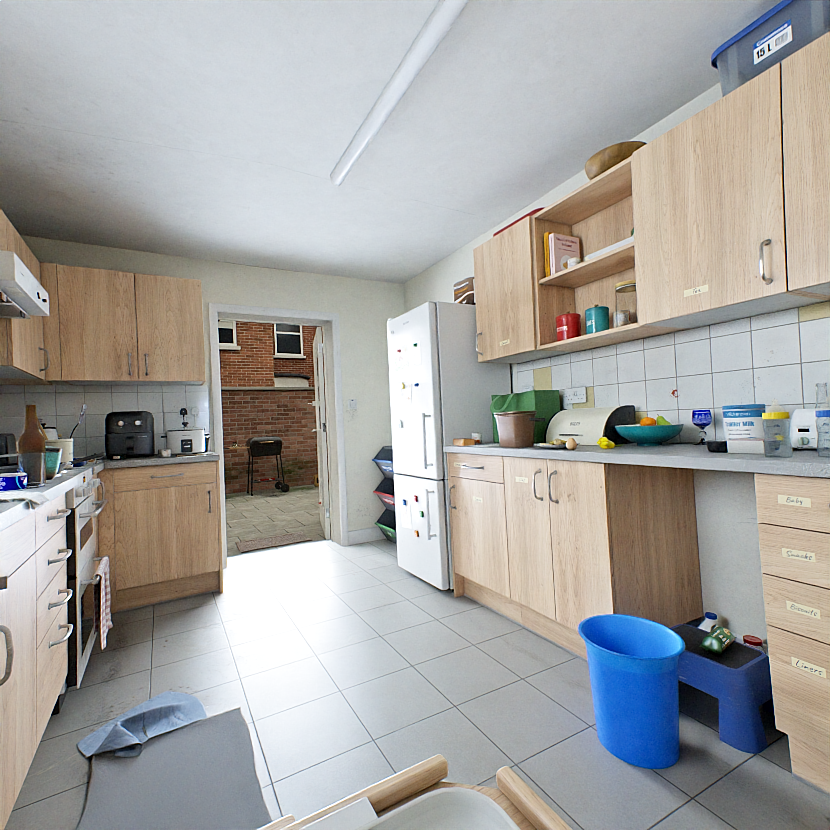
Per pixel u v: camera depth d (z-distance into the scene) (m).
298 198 2.690
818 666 1.243
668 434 1.933
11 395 3.004
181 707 1.790
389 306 4.330
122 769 1.495
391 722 1.643
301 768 1.452
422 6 1.512
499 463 2.341
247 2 1.477
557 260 2.416
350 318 4.136
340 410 4.041
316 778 1.409
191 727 1.666
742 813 1.247
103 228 2.996
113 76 1.757
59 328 2.877
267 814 1.282
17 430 3.011
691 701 1.703
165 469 2.883
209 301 3.581
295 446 8.305
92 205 2.700
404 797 0.370
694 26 1.659
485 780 1.370
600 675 1.463
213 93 1.850
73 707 1.859
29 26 1.551
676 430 1.935
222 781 1.414
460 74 1.802
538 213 2.425
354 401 4.110
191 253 3.450
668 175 1.801
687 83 1.933
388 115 1.932
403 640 2.239
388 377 4.297
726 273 1.630
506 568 2.322
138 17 1.521
